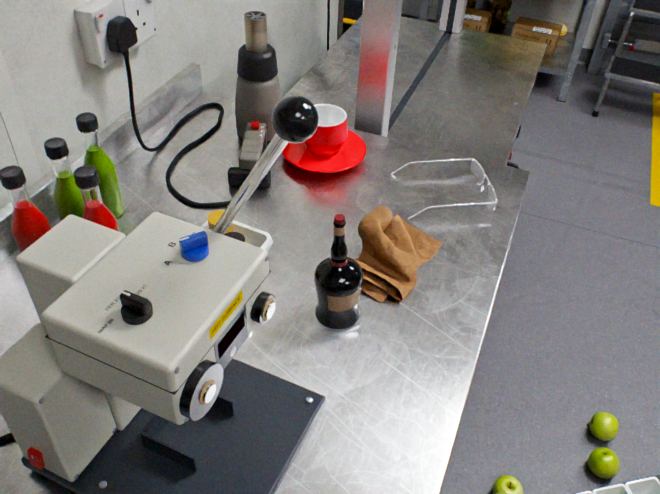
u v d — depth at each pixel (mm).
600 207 2533
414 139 1361
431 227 984
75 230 568
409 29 1797
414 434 710
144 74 1113
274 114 468
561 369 1917
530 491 1620
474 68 1628
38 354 562
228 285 524
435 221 995
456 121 1424
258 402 707
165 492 625
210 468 646
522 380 1880
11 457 670
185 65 1228
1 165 867
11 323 807
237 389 719
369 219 897
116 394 520
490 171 1105
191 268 537
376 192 1046
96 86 1004
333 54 1657
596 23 3362
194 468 638
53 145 811
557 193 2593
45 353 564
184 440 669
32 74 874
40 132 918
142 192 1021
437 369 779
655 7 2941
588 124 3021
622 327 2054
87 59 960
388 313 845
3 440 679
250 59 1029
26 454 625
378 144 1156
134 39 972
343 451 691
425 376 770
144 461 649
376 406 735
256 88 1058
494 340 1992
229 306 516
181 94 1202
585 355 1961
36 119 904
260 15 1022
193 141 1127
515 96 1523
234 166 1086
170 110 1182
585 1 3317
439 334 821
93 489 625
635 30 3221
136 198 1009
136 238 563
